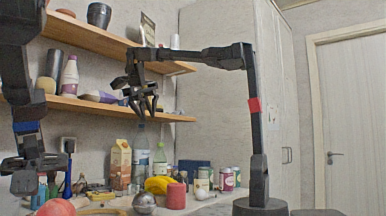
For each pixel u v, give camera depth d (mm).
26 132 439
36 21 279
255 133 506
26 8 246
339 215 448
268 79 1279
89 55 1082
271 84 1311
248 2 1300
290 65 1729
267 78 1267
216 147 1290
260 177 456
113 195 842
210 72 1396
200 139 1366
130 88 656
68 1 1009
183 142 1443
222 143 1271
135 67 709
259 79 1194
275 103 1335
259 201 454
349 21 1844
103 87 1129
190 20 1568
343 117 1846
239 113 1235
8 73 323
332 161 1842
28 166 438
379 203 1583
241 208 457
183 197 760
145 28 1210
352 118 1800
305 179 1891
